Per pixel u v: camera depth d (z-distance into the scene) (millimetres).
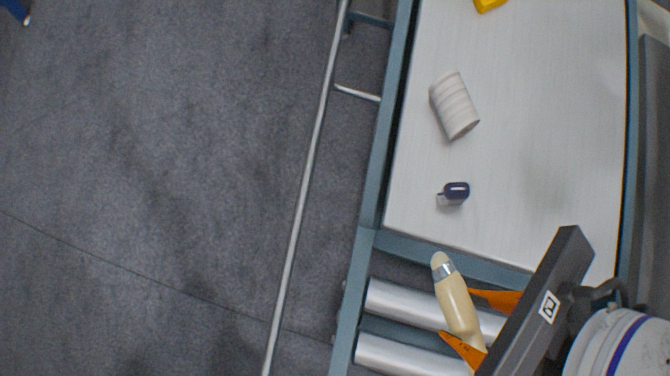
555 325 361
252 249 1593
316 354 1532
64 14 1770
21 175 1662
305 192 975
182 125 1671
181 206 1624
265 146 1649
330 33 1711
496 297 499
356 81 1678
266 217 1609
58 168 1661
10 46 1761
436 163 885
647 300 1274
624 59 911
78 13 1767
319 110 1001
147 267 1592
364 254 825
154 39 1731
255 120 1665
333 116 1659
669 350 265
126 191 1638
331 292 1563
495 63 914
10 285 1592
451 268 534
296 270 1578
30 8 1787
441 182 879
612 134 884
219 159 1646
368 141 1642
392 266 1571
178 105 1684
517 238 858
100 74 1716
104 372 1535
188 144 1659
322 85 1013
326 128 1653
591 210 861
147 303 1572
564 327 370
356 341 841
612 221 856
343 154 1637
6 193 1653
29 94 1718
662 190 1329
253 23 1726
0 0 1584
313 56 1698
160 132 1669
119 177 1647
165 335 1553
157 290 1579
